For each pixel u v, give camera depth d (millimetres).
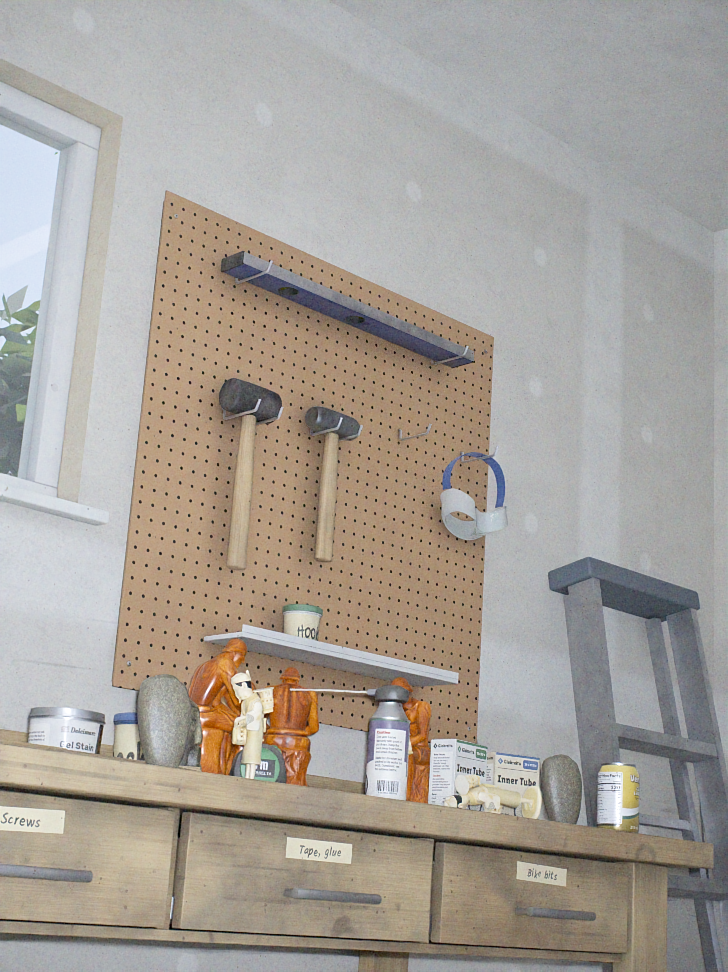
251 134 2875
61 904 1650
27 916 1620
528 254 3413
